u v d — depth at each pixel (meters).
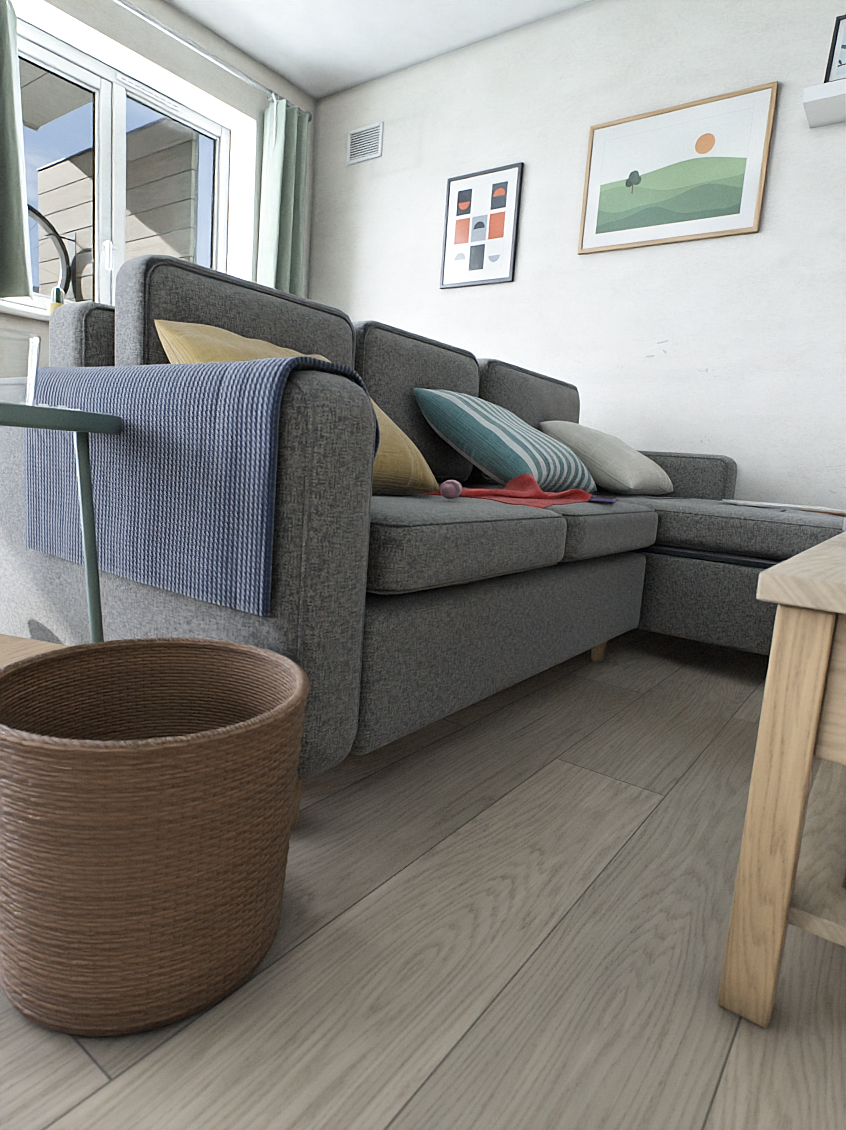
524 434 1.706
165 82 3.065
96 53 2.873
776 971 0.618
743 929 0.631
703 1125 0.529
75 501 1.020
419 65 3.240
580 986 0.663
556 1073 0.565
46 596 1.134
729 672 1.791
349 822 0.927
